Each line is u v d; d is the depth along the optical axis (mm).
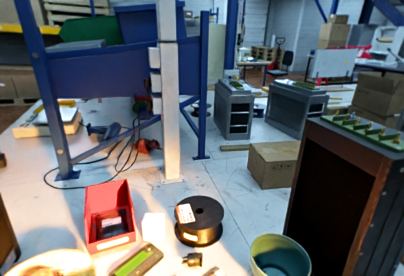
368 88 1824
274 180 1143
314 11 8677
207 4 6046
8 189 1113
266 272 752
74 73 1063
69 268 737
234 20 2991
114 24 1441
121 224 899
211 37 3153
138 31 1112
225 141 1634
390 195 506
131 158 1387
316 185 664
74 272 733
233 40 3082
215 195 1104
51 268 731
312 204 691
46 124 1615
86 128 1608
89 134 1631
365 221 529
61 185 1145
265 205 1054
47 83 1002
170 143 1120
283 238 766
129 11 1060
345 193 577
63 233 891
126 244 850
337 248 624
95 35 1437
